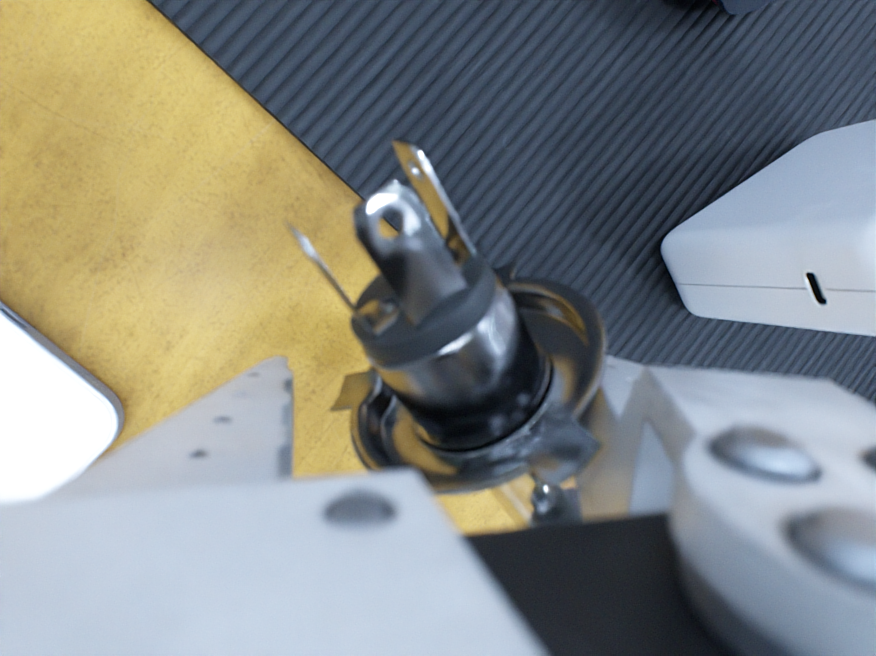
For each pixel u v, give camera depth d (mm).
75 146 146
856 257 126
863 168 150
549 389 84
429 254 68
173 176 154
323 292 168
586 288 188
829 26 205
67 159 146
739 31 194
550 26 175
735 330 207
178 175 154
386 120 164
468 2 167
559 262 185
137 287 154
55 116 145
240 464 53
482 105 172
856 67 210
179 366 159
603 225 188
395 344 72
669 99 190
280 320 165
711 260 167
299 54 156
